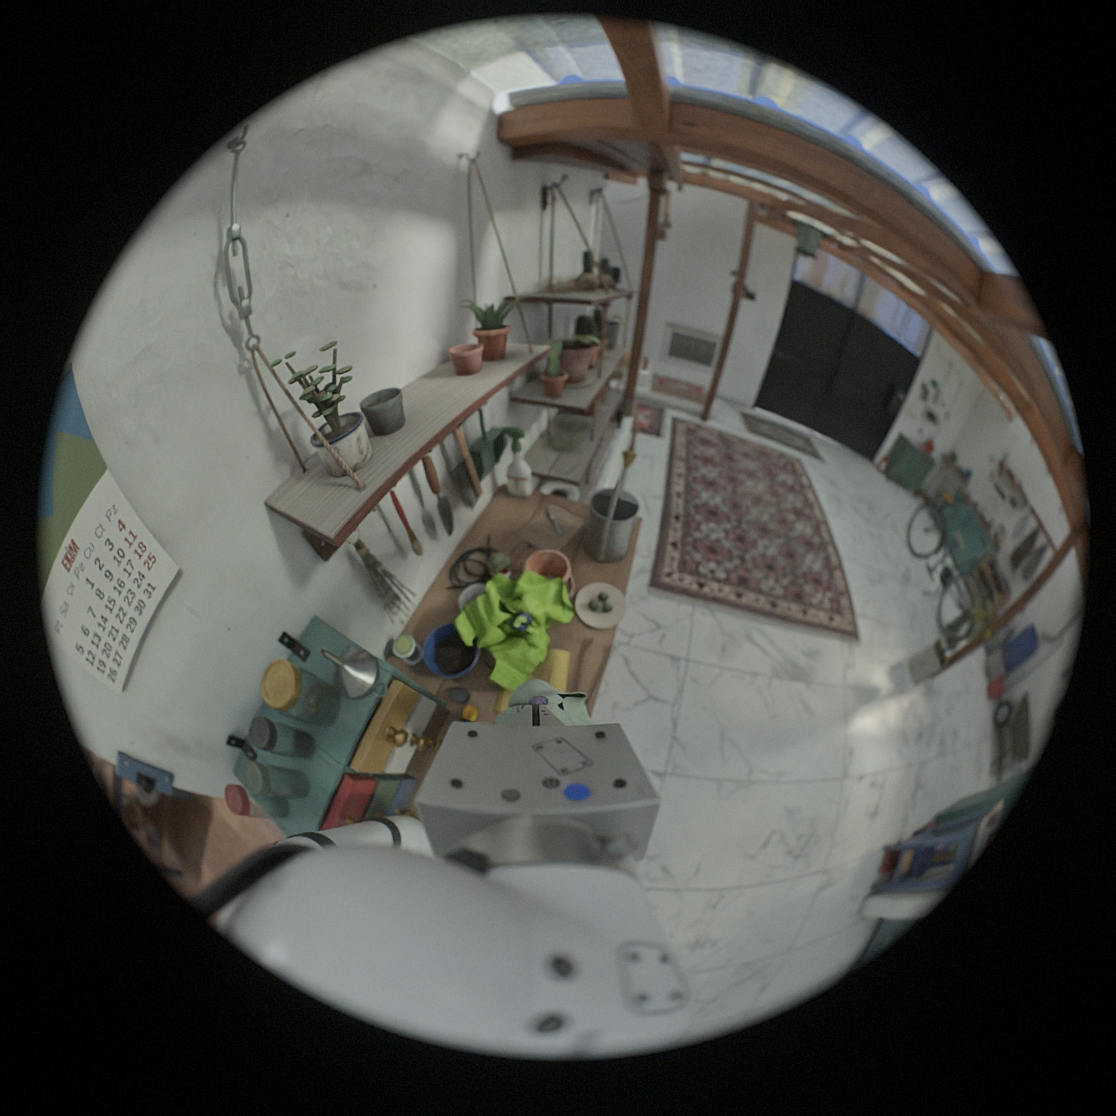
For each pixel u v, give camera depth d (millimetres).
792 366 3032
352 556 485
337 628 469
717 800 937
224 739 189
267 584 306
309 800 209
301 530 360
